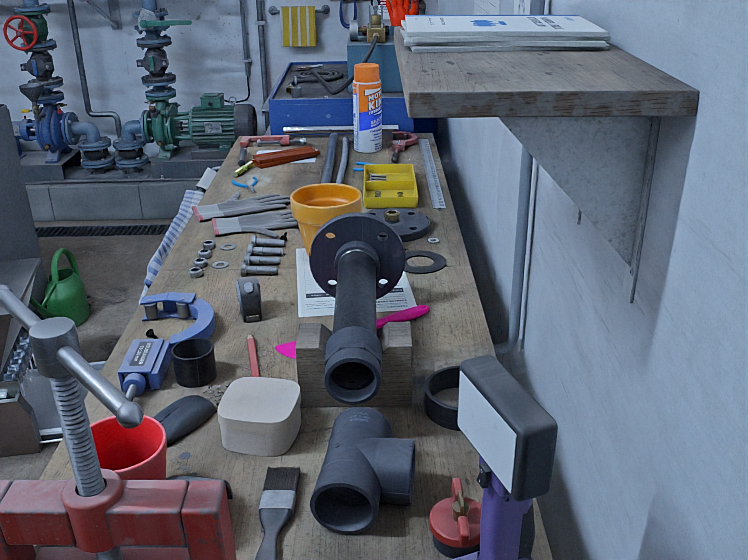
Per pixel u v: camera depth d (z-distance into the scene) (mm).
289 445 972
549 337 1151
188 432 1001
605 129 701
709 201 586
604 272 867
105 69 4317
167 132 3993
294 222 1660
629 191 729
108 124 4463
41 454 2286
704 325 600
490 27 790
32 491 543
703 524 602
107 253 3672
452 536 785
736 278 544
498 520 637
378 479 839
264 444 951
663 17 669
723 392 567
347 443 864
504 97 598
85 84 4118
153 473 823
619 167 718
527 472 562
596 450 907
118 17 4182
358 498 869
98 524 526
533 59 726
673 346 665
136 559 574
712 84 575
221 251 1551
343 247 1244
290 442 974
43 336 465
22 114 4427
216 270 1468
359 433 881
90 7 4160
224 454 964
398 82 2434
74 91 4371
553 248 1116
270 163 2062
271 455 959
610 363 849
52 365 472
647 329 730
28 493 541
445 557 804
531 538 661
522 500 575
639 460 755
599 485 895
